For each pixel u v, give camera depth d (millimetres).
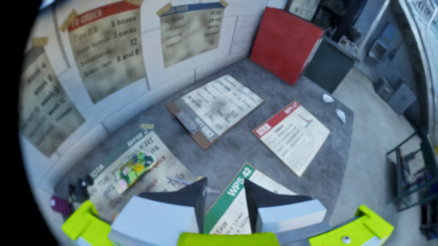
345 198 1145
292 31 580
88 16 107
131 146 313
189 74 527
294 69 678
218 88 568
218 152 402
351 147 1655
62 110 124
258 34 680
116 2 149
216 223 269
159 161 323
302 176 421
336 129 619
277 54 685
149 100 418
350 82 3155
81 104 183
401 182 1153
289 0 722
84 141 216
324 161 481
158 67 380
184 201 65
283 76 733
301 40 581
